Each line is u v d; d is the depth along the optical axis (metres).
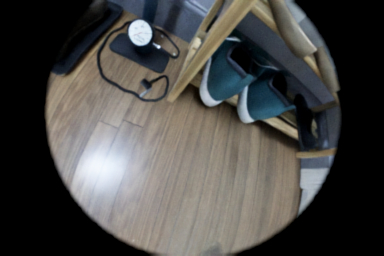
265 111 0.292
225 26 0.160
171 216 0.323
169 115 0.402
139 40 0.329
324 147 0.544
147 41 0.328
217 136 0.453
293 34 0.136
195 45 0.380
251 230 0.403
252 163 0.485
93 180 0.275
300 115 0.492
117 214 0.274
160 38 0.469
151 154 0.349
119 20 0.419
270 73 0.317
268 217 0.448
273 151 0.554
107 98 0.340
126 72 0.382
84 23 0.311
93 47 0.358
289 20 0.136
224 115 0.492
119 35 0.392
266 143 0.547
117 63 0.378
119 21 0.418
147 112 0.376
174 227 0.316
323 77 0.185
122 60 0.387
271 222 0.448
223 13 0.153
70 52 0.320
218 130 0.462
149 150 0.350
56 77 0.292
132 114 0.357
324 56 0.182
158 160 0.352
